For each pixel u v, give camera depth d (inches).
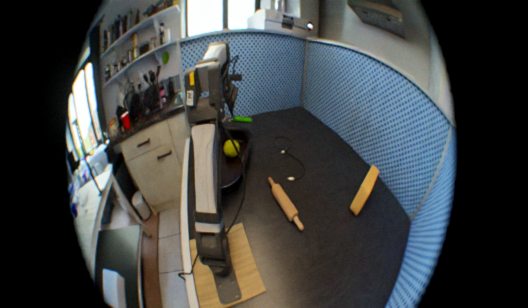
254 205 19.97
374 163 24.08
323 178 23.67
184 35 45.38
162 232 39.58
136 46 26.31
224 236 10.88
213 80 10.07
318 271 12.43
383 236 12.77
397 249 9.65
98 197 10.86
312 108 44.35
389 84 16.09
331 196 20.61
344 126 32.46
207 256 9.66
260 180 23.58
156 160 35.98
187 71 9.56
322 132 35.87
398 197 16.50
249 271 12.61
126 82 29.10
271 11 34.70
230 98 20.68
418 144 10.56
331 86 33.80
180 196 47.42
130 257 19.98
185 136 38.92
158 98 32.22
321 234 16.06
